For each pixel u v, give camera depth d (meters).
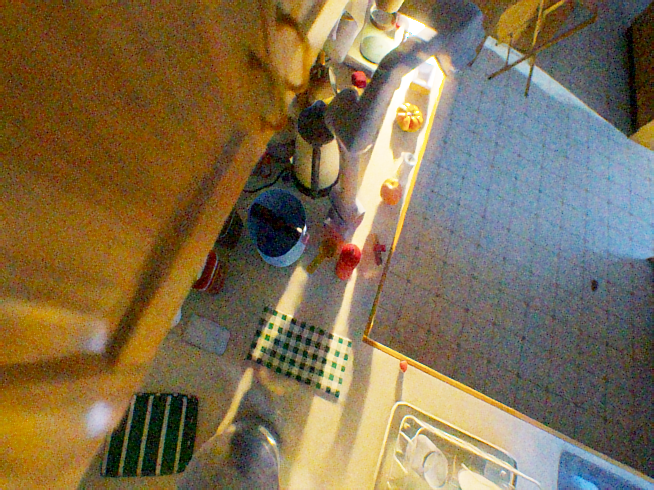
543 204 2.134
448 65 0.485
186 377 0.686
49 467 0.204
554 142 2.351
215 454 0.490
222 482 0.472
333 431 0.694
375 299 0.809
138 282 0.214
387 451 0.692
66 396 0.172
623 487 0.739
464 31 0.387
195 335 0.711
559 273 1.969
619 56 2.875
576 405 1.702
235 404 0.683
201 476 0.474
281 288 0.783
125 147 0.154
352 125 0.395
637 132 2.428
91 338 0.185
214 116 0.228
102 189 0.149
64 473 0.223
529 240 2.017
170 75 0.166
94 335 0.186
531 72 2.288
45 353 0.156
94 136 0.134
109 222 0.161
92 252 0.157
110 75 0.131
